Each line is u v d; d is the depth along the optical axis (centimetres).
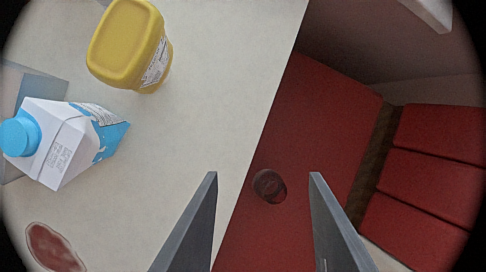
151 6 15.1
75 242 29.4
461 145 45.4
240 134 32.2
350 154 67.6
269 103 32.5
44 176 15.8
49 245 28.6
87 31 26.8
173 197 31.4
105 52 14.9
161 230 31.6
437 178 48.9
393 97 85.1
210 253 8.9
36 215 27.9
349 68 92.7
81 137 16.1
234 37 30.4
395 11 48.2
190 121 30.6
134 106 29.1
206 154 31.6
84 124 17.4
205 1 29.1
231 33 30.3
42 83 21.8
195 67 29.9
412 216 51.7
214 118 31.2
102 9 26.8
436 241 44.0
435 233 45.0
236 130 32.0
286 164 63.9
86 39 26.9
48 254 28.7
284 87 61.1
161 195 31.1
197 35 29.5
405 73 76.0
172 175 31.0
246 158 32.8
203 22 29.4
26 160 15.3
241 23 30.4
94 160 20.1
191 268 6.5
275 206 64.8
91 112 20.6
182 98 30.1
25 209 27.5
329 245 6.8
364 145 68.2
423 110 57.3
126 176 29.9
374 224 60.9
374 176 74.9
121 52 15.1
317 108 63.7
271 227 65.4
